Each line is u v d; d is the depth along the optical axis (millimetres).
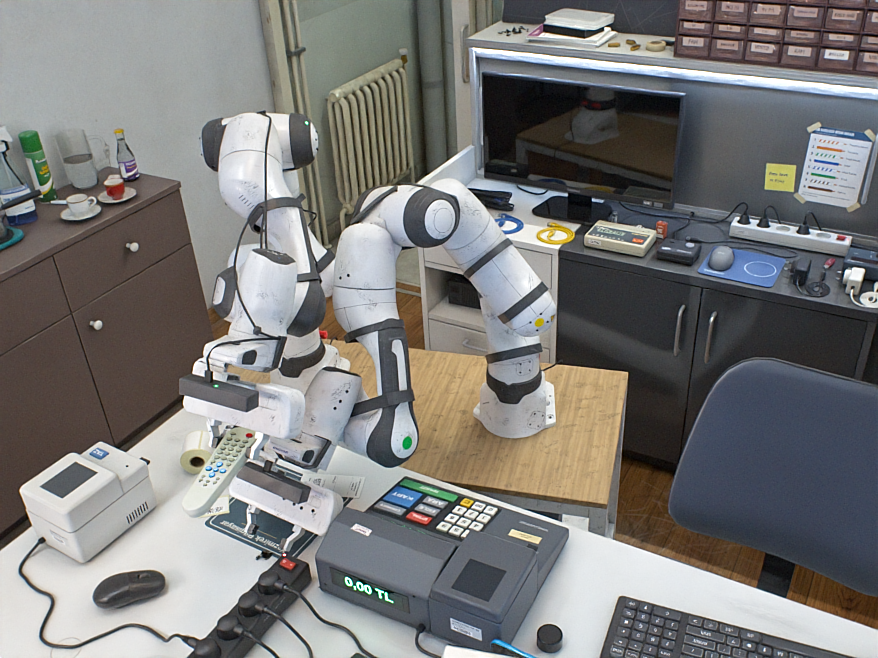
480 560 1326
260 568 1480
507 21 2781
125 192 2707
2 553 1534
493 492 1814
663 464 2728
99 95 2836
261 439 1355
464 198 1621
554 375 2127
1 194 2493
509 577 1296
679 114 2326
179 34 3066
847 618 2235
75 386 2621
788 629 1335
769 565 1815
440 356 2216
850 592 2304
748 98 2349
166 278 2844
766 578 1825
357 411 1544
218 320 3583
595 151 2495
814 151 2336
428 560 1334
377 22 4082
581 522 2349
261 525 1565
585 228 2547
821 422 1541
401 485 1577
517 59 2607
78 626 1394
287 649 1341
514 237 2517
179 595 1439
